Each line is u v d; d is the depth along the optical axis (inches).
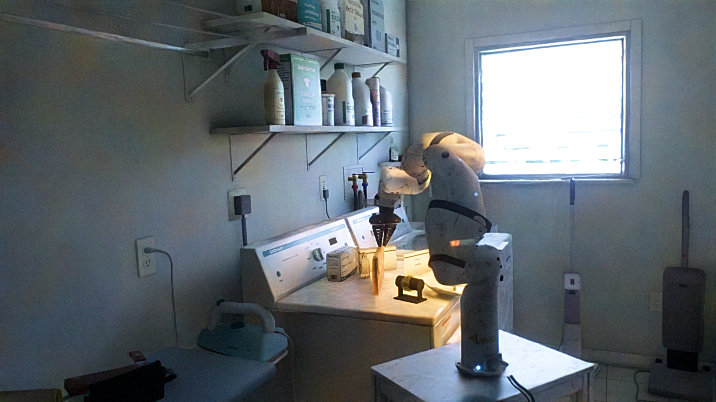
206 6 73.76
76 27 51.57
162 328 66.94
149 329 65.06
